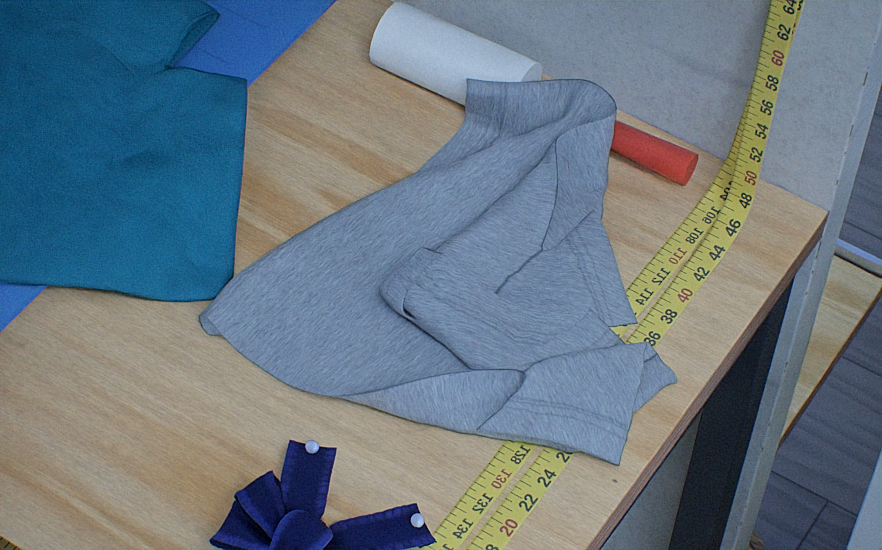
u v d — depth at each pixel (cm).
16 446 124.0
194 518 121.7
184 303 131.4
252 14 145.6
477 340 128.6
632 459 126.1
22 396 126.3
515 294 132.5
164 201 133.6
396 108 142.7
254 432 125.7
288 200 137.1
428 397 125.7
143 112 138.5
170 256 131.9
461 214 135.7
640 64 140.3
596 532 122.8
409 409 125.7
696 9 134.7
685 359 130.9
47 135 136.2
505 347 128.7
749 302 134.0
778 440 162.4
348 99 142.9
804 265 143.8
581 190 138.0
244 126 138.4
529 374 126.7
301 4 146.4
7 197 133.0
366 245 134.0
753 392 148.1
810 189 139.1
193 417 126.1
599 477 125.1
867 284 183.6
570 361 127.6
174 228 132.8
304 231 134.1
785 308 144.4
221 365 128.6
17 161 134.7
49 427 125.0
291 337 129.8
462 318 129.3
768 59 128.0
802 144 137.0
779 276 135.5
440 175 136.2
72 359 128.2
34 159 135.0
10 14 142.9
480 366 128.2
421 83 142.4
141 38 141.8
